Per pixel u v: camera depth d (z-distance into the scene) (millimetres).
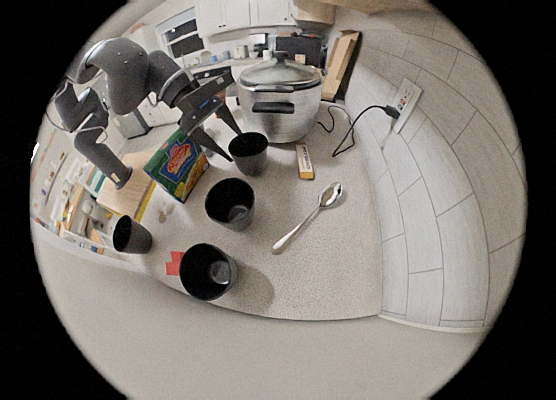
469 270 51
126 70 65
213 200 244
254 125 346
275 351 106
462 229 79
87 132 151
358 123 423
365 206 308
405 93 167
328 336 147
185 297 217
